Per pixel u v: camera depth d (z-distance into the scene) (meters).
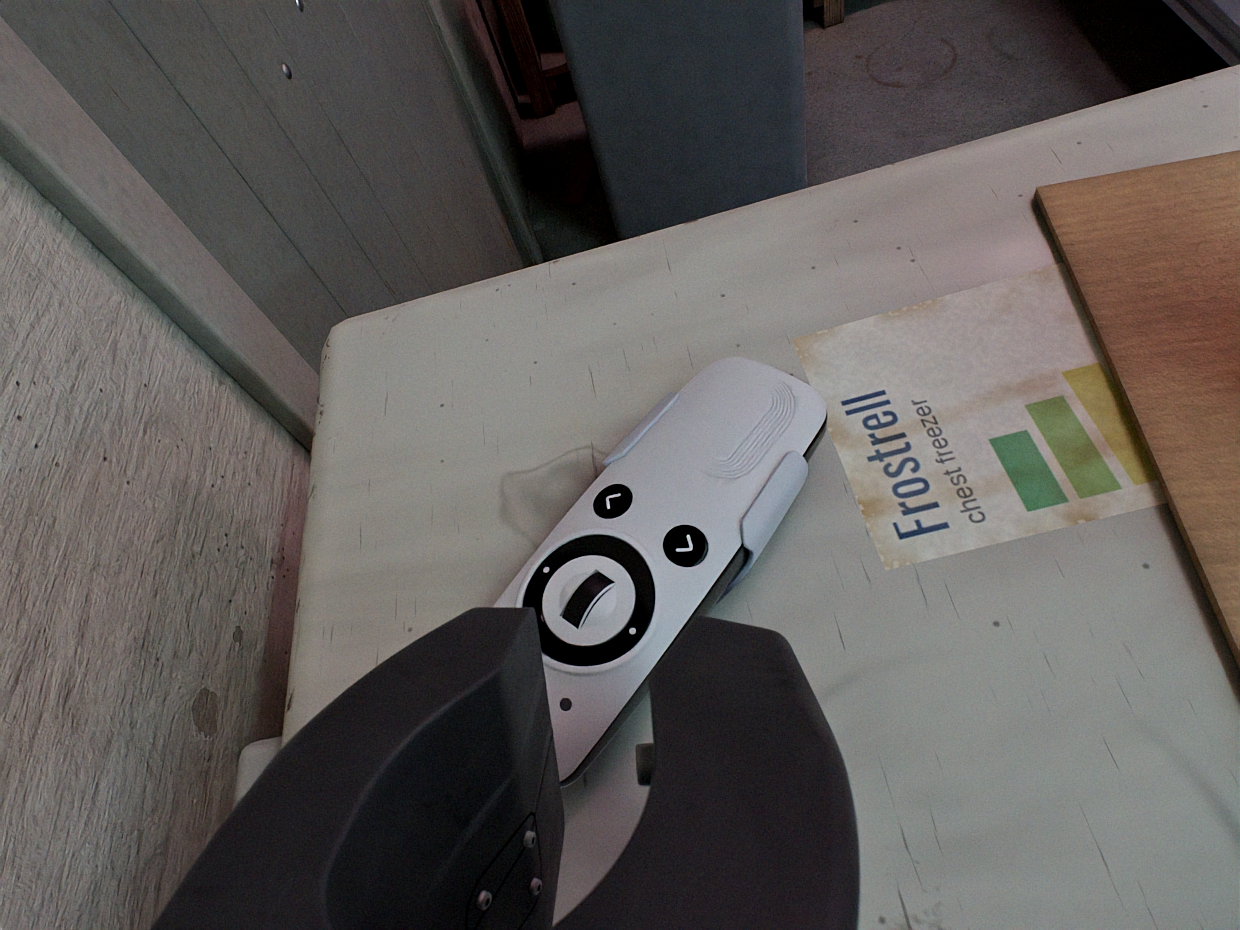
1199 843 0.163
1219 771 0.168
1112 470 0.208
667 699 0.113
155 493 0.354
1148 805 0.168
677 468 0.217
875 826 0.179
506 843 0.133
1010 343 0.236
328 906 0.085
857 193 0.285
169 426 0.373
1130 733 0.176
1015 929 0.163
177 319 0.392
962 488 0.216
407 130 0.899
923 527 0.213
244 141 0.513
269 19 0.600
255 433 0.443
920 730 0.187
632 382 0.266
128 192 0.360
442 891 0.118
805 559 0.217
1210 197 0.240
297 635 0.250
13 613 0.272
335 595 0.252
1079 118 0.277
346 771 0.101
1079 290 0.236
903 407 0.234
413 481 0.268
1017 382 0.228
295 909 0.083
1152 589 0.190
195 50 0.480
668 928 0.078
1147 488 0.203
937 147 1.476
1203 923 0.156
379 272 0.701
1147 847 0.165
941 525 0.212
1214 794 0.166
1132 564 0.195
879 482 0.223
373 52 0.841
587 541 0.212
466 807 0.122
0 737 0.257
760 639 0.131
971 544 0.207
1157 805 0.168
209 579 0.377
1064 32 1.550
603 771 0.201
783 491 0.210
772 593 0.215
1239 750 0.169
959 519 0.212
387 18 0.929
